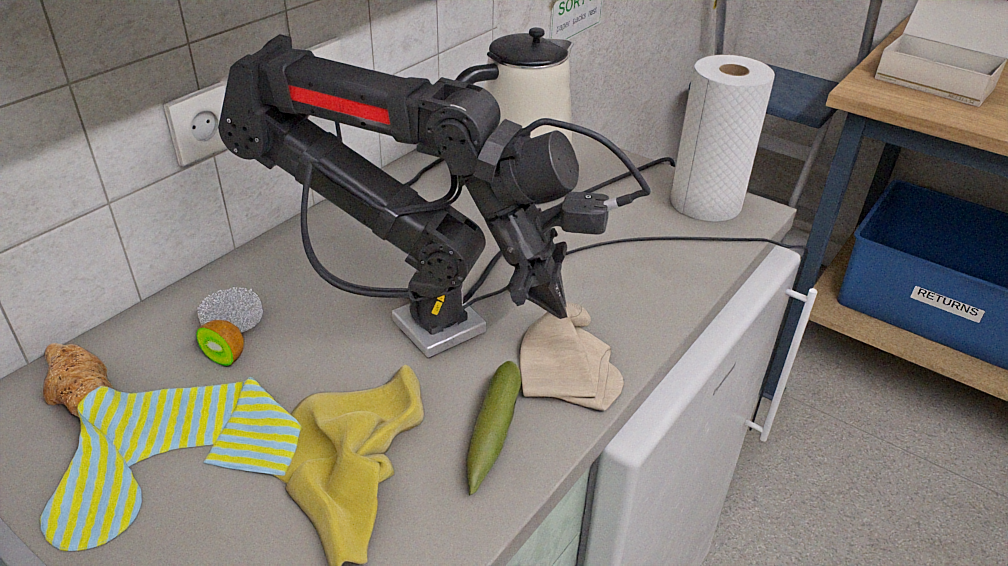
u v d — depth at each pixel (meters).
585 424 0.875
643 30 1.917
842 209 2.529
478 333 0.985
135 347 0.960
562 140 0.804
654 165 1.337
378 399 0.894
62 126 0.856
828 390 2.186
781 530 1.826
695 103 1.120
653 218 1.207
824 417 2.106
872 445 2.032
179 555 0.738
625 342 0.983
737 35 2.456
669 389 0.995
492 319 1.013
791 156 2.268
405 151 1.348
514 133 0.807
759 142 2.327
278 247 1.130
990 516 1.866
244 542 0.750
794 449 2.017
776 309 1.232
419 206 0.881
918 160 2.314
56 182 0.875
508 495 0.798
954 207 2.167
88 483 0.793
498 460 0.833
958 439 2.054
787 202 2.511
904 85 1.661
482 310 1.027
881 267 2.003
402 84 0.812
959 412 2.129
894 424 2.091
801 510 1.870
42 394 0.896
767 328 1.233
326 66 0.836
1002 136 1.489
